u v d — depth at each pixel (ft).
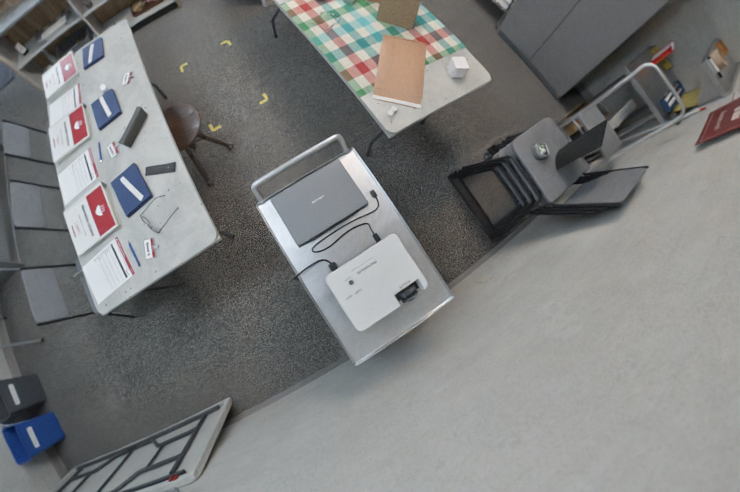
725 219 1.294
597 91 6.720
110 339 5.793
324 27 4.727
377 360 4.542
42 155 6.922
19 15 4.717
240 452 3.570
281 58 7.425
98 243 3.880
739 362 0.607
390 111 4.253
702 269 1.239
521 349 2.337
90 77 4.630
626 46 5.126
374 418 2.822
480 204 6.499
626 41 4.668
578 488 0.835
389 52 4.569
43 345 5.671
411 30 4.723
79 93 4.547
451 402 2.305
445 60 4.575
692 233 1.577
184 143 5.139
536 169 4.111
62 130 4.205
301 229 3.530
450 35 4.714
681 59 3.923
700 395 0.693
